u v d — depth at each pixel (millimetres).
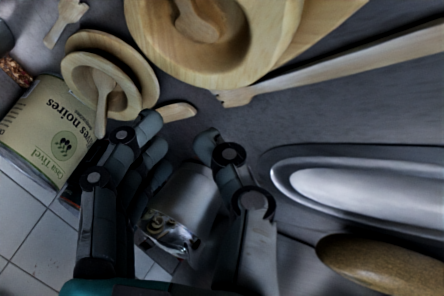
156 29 228
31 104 465
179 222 382
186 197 397
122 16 279
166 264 874
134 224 161
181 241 363
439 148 224
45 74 489
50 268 730
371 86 201
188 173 418
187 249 360
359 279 318
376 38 182
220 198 404
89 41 326
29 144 441
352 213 306
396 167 244
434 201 262
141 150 162
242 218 110
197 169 414
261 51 171
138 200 164
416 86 198
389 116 214
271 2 149
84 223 123
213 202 396
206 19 189
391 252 312
